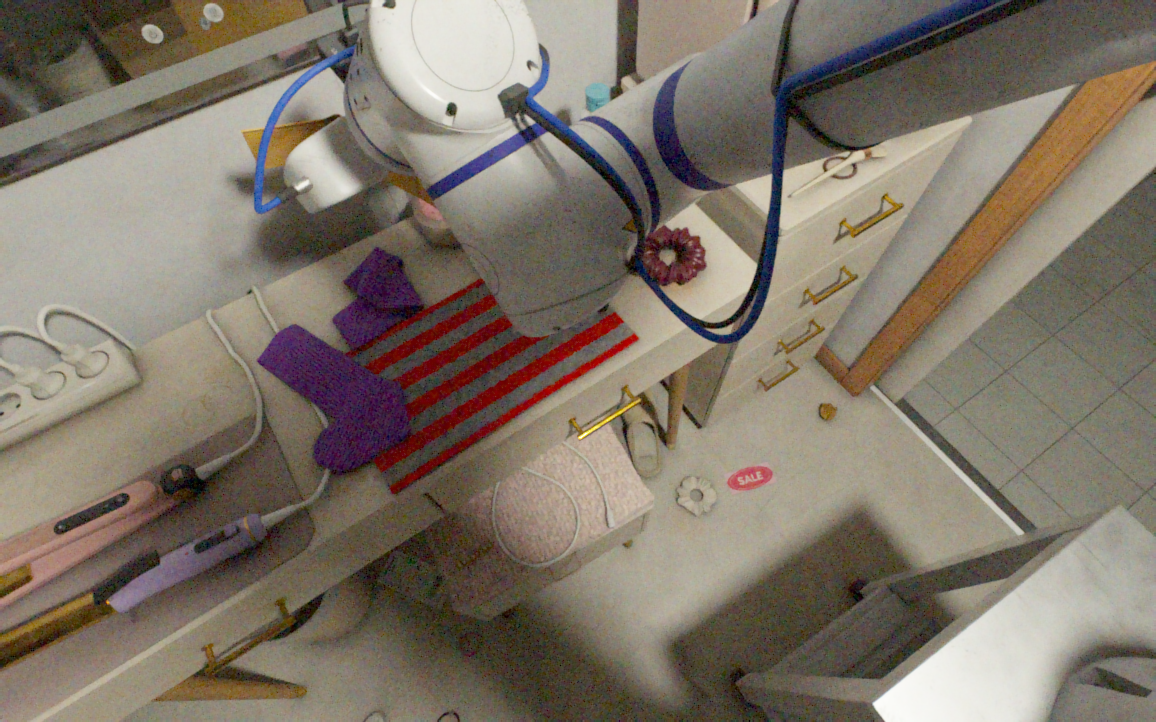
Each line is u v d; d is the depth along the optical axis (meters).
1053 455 1.422
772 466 1.429
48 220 0.649
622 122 0.394
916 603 1.071
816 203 0.783
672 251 0.826
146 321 0.812
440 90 0.318
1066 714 0.526
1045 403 1.488
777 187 0.280
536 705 1.199
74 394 0.701
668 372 0.882
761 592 1.291
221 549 0.607
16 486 0.684
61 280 0.705
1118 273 1.675
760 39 0.287
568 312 0.387
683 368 1.040
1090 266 1.689
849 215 0.864
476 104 0.328
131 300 0.776
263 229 0.809
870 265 1.146
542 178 0.360
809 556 1.325
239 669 1.246
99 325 0.722
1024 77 0.206
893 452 1.437
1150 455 1.415
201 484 0.666
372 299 0.770
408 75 0.309
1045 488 1.384
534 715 1.190
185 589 0.621
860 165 0.814
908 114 0.247
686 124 0.350
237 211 0.767
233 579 0.624
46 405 0.691
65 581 0.628
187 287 0.809
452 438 0.693
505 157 0.353
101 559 0.638
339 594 1.135
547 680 1.220
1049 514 1.355
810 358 1.499
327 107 0.732
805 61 0.261
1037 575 0.600
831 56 0.249
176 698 0.843
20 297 0.693
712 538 1.350
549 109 0.939
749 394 1.405
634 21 0.904
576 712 1.191
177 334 0.781
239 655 0.667
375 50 0.307
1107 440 1.437
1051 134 0.801
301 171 0.464
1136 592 0.590
